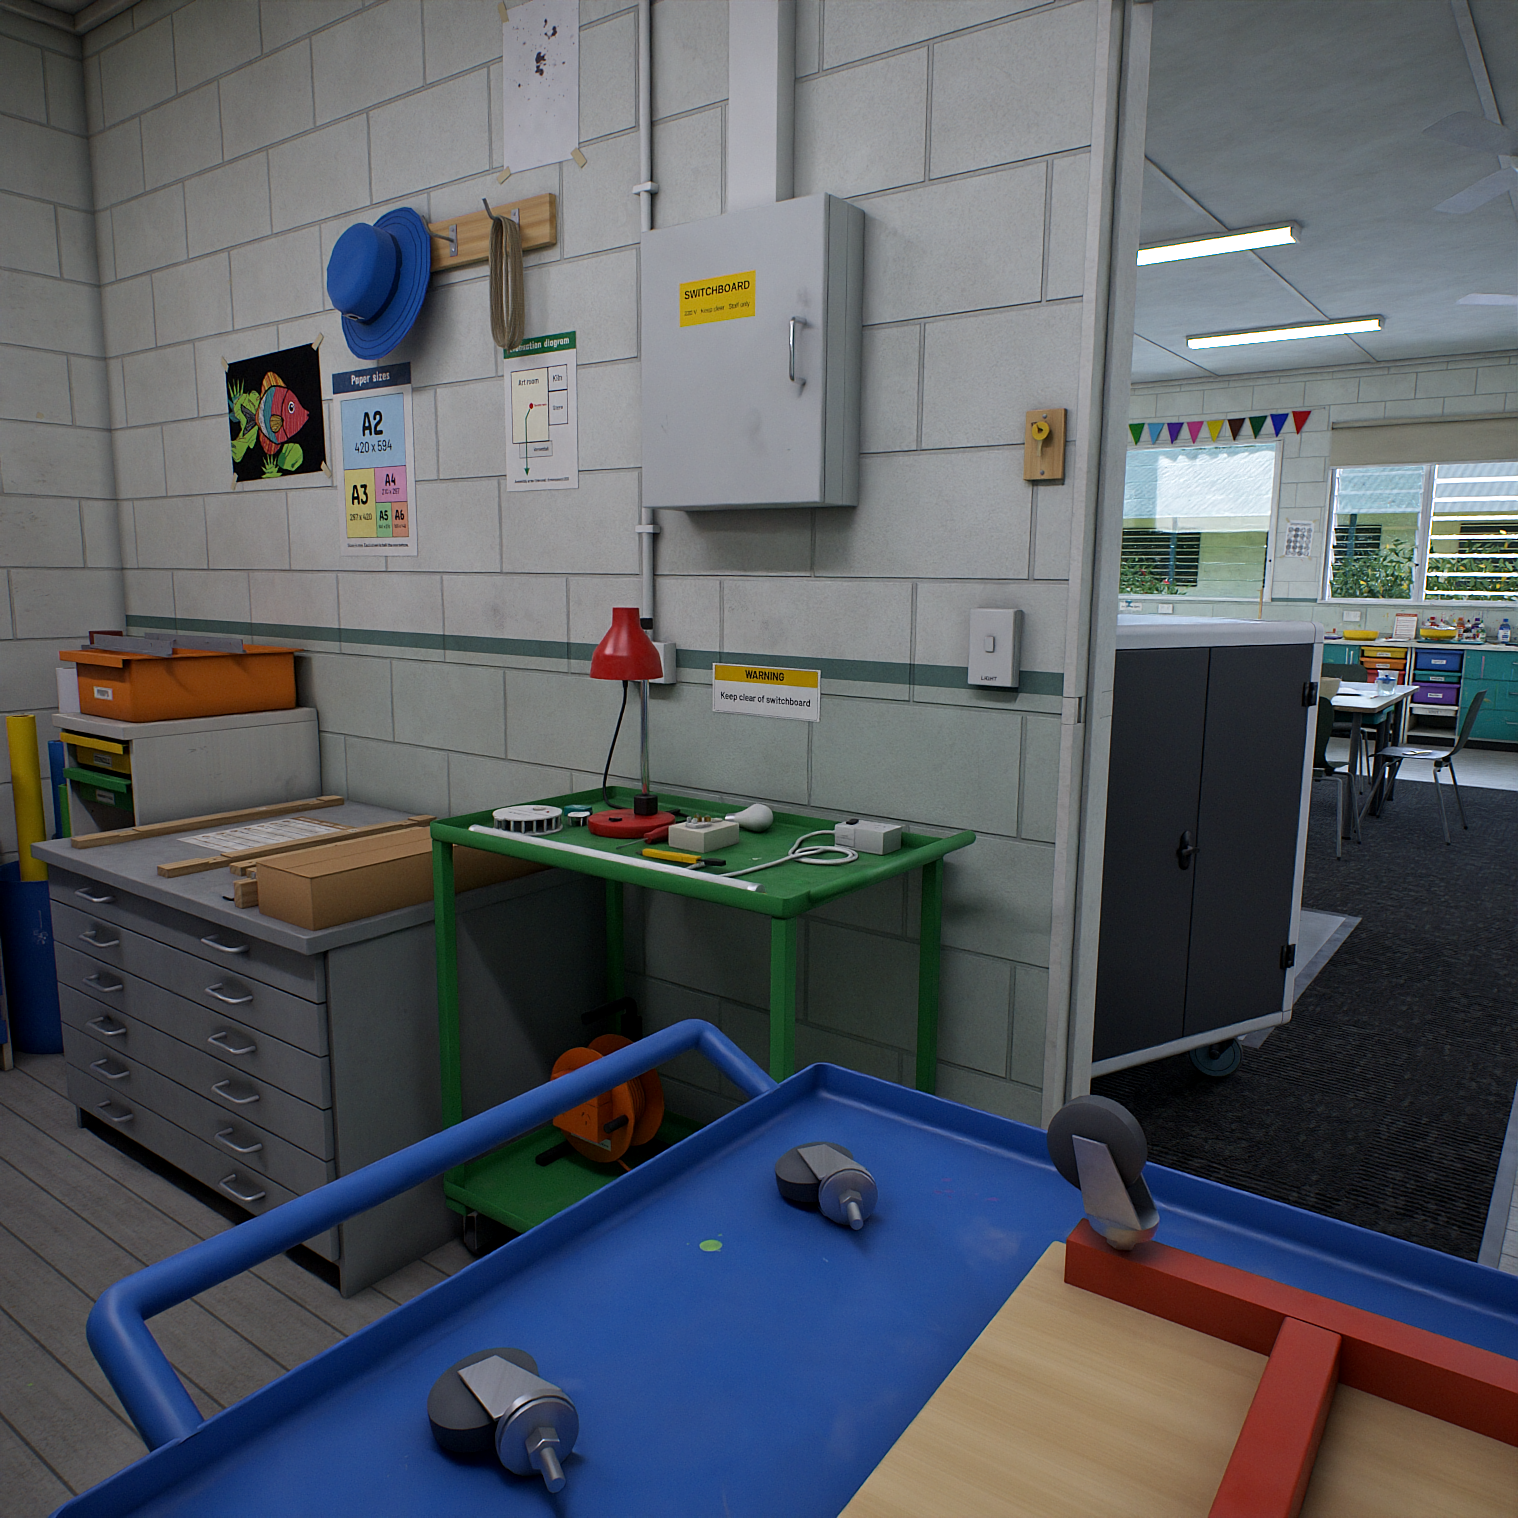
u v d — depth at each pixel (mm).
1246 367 9252
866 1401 545
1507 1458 490
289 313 2769
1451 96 4049
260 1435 513
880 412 1851
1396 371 8895
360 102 2519
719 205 1988
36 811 2822
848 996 2029
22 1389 1703
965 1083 1908
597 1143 2056
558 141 2188
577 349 2226
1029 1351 554
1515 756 8100
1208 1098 2704
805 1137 800
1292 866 2671
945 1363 572
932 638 1844
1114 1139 586
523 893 2142
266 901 1893
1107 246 1636
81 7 3104
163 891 2050
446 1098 1981
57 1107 2592
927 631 1848
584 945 2294
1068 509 1686
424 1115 2015
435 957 1999
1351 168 4766
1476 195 4290
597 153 2136
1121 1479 476
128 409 3285
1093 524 1701
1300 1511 461
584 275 2192
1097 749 1776
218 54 2814
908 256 1788
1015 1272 647
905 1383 557
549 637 2370
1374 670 8720
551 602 2354
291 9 2623
